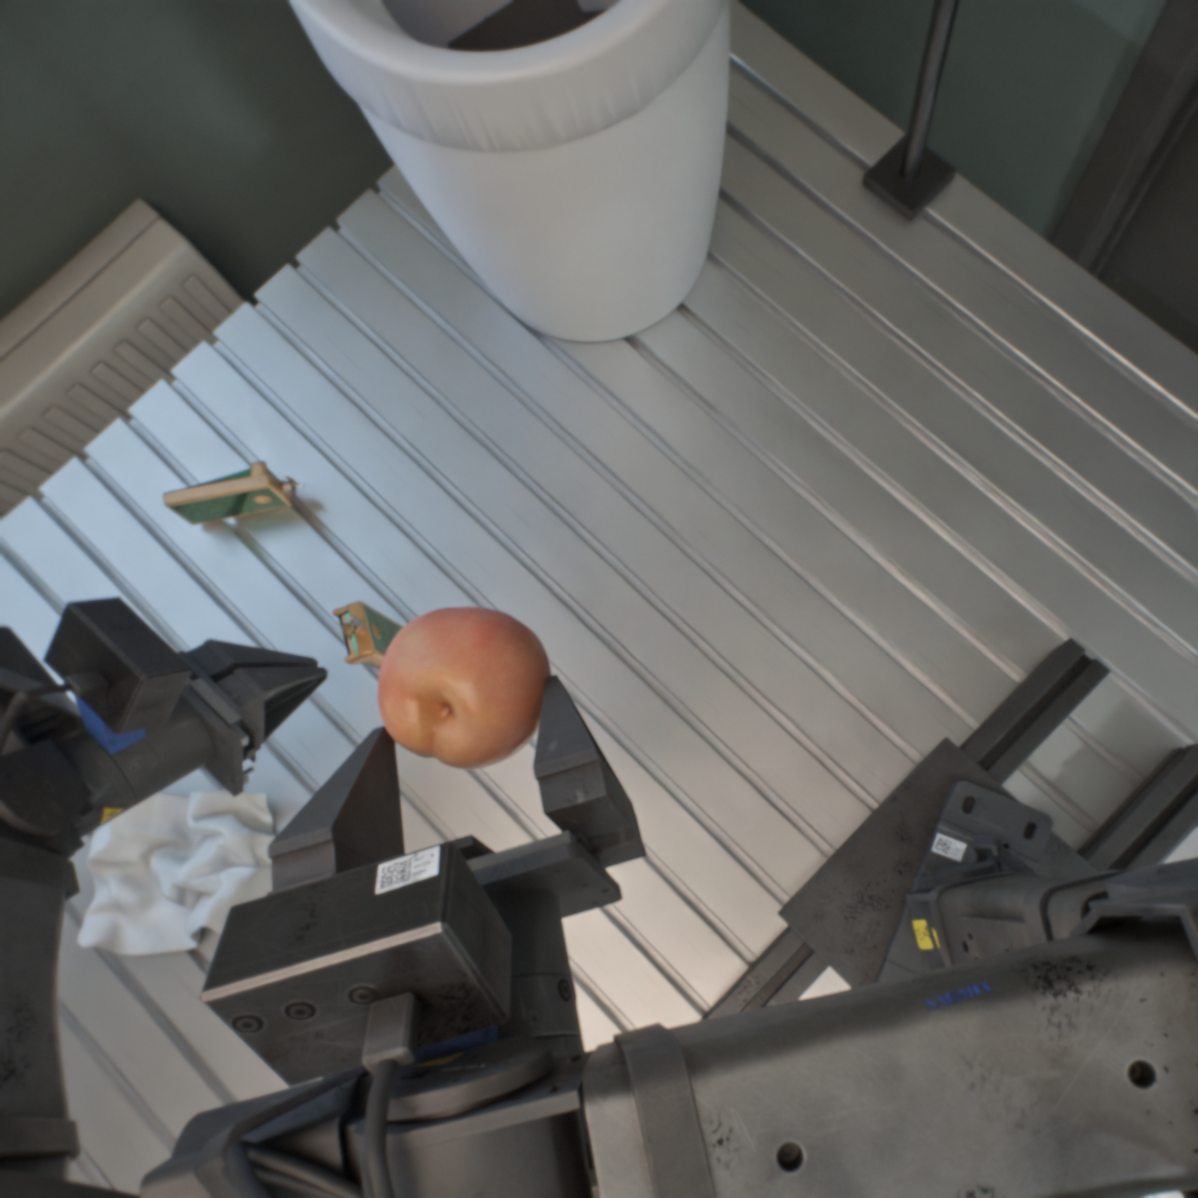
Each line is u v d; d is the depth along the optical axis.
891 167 0.832
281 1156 0.272
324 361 0.857
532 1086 0.241
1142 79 1.101
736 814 0.756
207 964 0.781
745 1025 0.244
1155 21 1.061
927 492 0.790
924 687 0.762
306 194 1.141
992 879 0.520
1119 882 0.320
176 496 0.787
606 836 0.377
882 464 0.798
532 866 0.328
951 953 0.519
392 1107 0.228
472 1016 0.255
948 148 1.402
